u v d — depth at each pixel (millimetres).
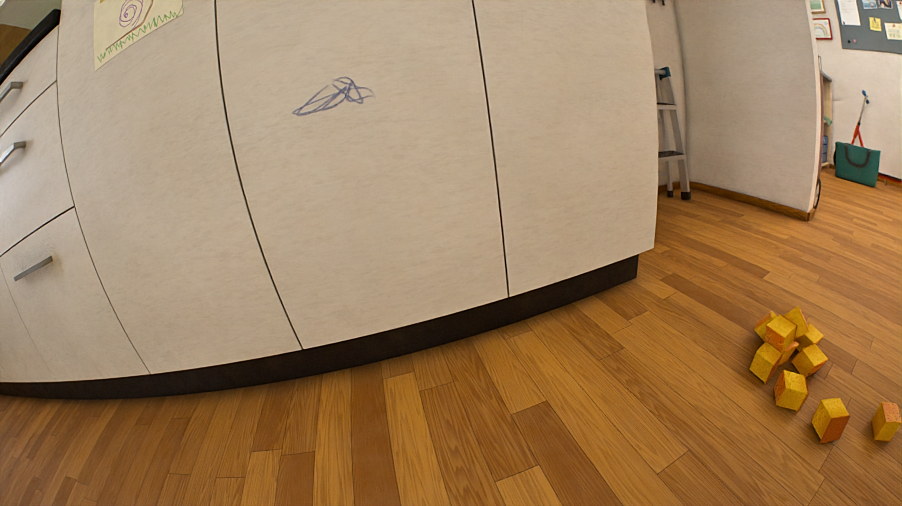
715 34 1016
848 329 331
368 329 520
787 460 209
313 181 422
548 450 370
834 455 161
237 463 351
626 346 536
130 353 379
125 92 270
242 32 318
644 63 518
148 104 295
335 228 453
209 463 337
